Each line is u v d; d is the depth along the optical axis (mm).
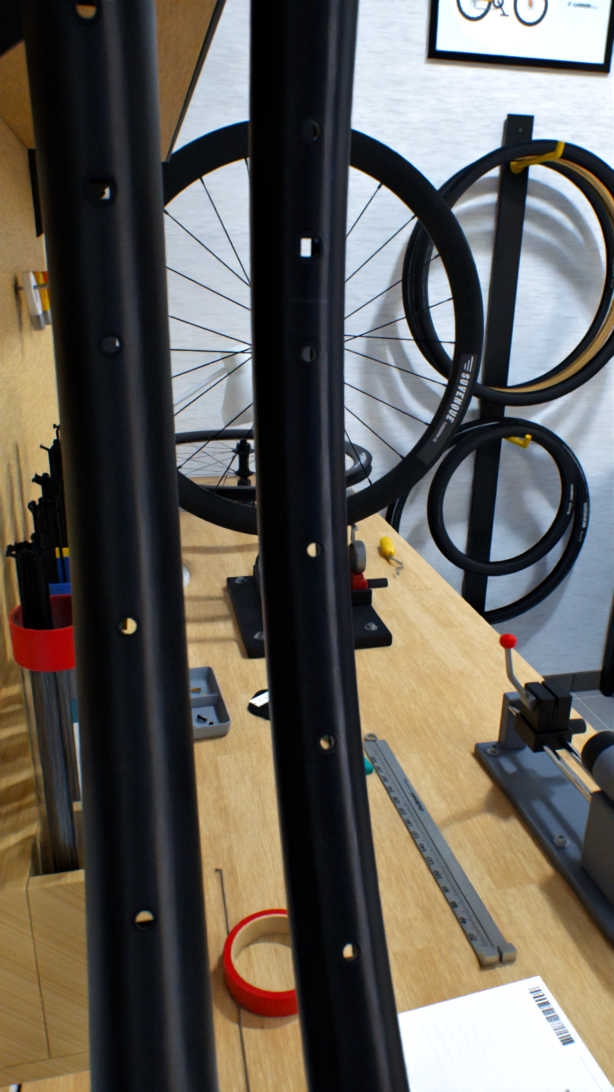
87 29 173
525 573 2667
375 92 2052
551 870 792
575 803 871
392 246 2196
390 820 860
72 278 195
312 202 209
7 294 647
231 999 646
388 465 2419
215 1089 194
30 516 700
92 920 200
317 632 230
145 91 190
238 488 1588
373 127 2080
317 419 226
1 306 614
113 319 195
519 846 824
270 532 236
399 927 720
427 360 2265
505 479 2527
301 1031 218
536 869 793
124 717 200
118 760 199
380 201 2148
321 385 225
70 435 208
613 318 2277
